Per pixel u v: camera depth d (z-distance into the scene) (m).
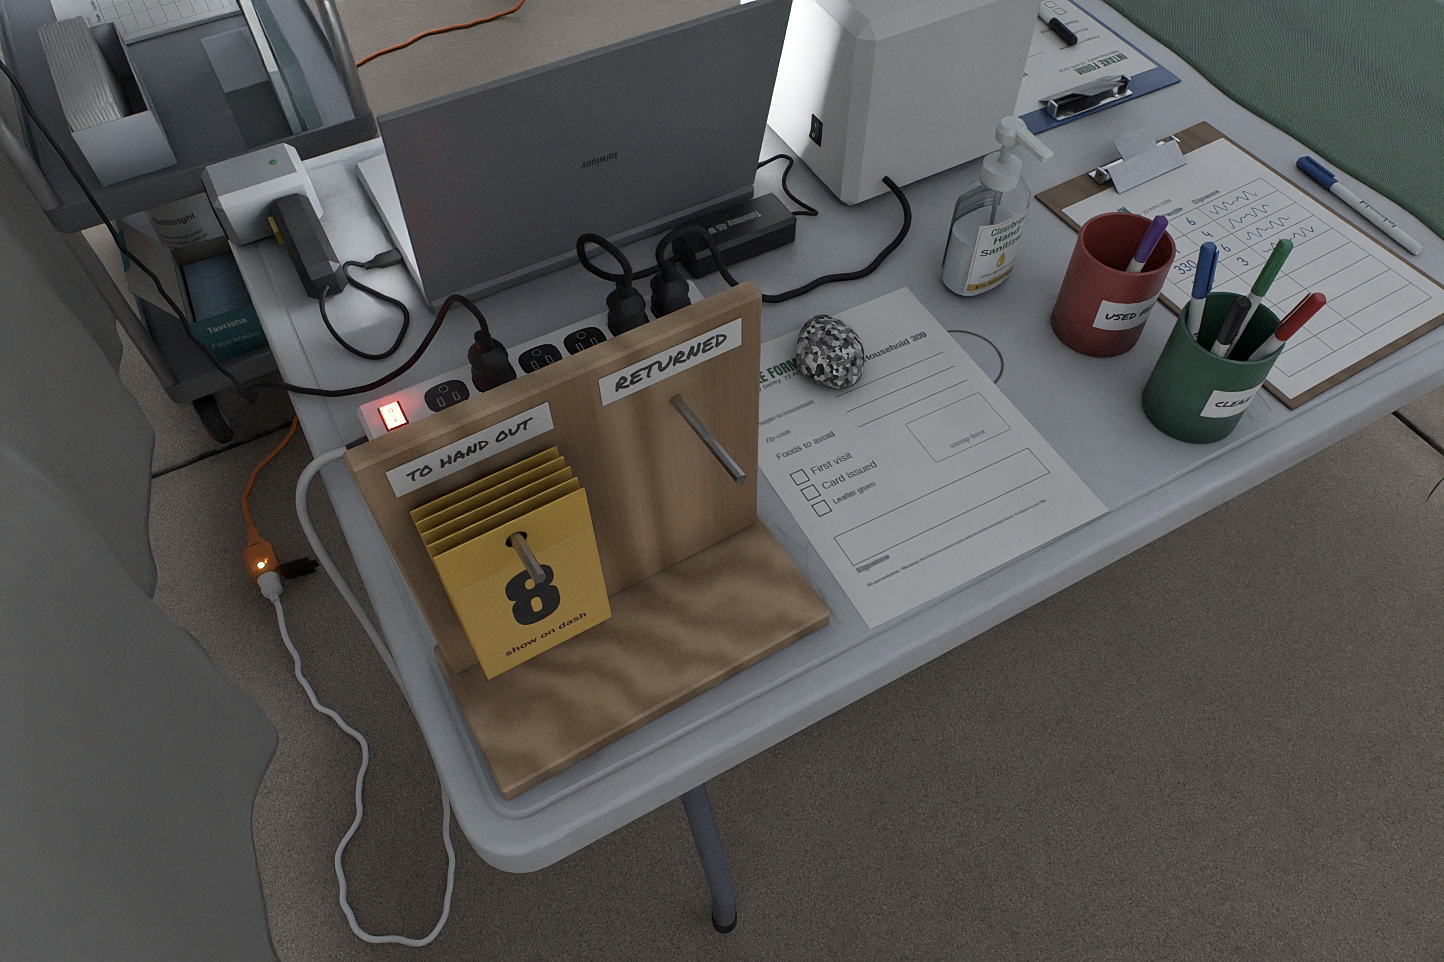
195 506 1.708
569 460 0.594
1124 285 0.816
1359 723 1.466
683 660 0.702
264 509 1.703
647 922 1.319
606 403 0.575
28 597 0.883
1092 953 1.292
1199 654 1.531
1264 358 0.754
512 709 0.682
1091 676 1.512
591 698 0.686
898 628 0.734
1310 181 1.019
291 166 0.957
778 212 0.955
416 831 1.390
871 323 0.911
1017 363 0.882
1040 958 1.289
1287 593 1.590
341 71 1.411
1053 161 1.042
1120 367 0.878
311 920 1.325
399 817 1.401
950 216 0.994
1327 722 1.467
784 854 1.367
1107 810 1.397
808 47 0.931
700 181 0.951
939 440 0.833
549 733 0.672
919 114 0.943
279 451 1.769
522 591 0.585
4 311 1.278
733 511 0.735
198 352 1.706
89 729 0.944
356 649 1.551
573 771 0.675
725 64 0.825
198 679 1.159
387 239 0.983
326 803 1.414
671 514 0.694
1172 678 1.509
